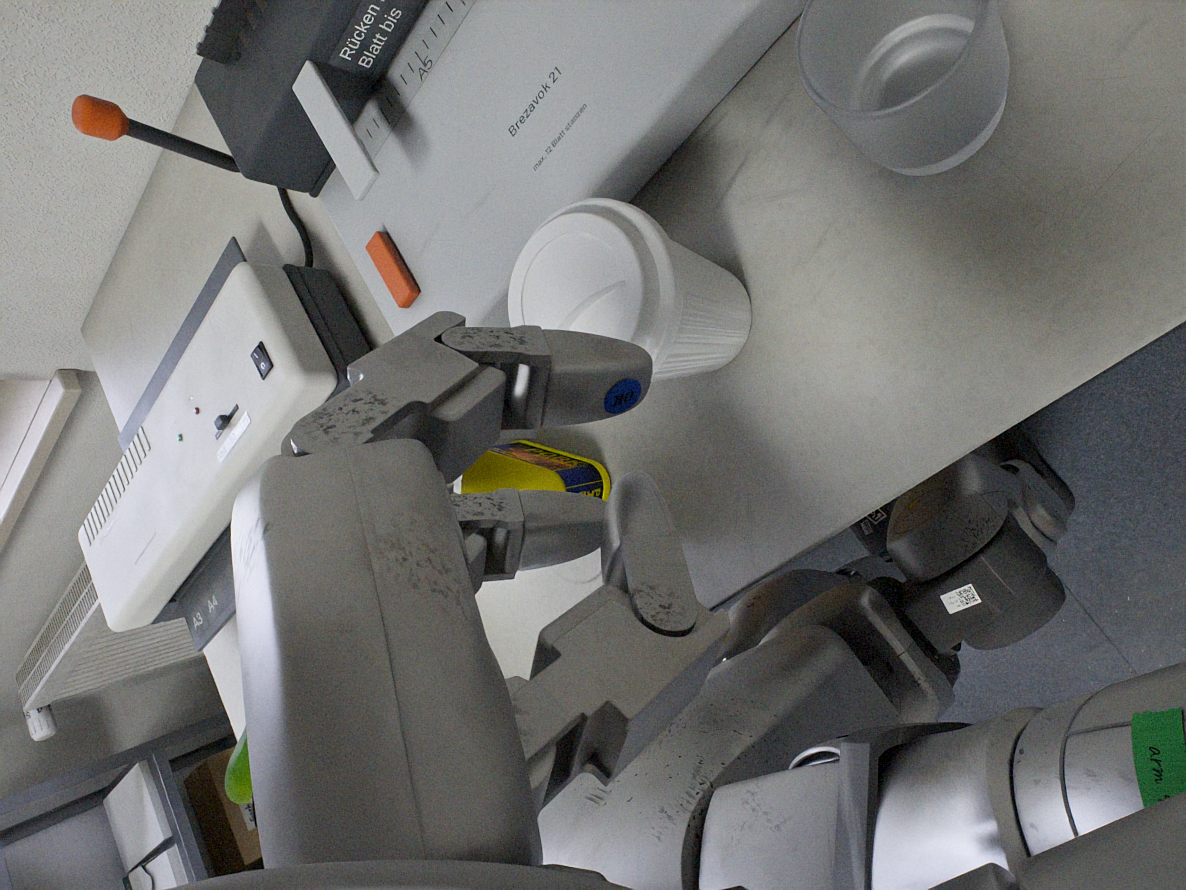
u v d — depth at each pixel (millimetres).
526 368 177
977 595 527
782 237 408
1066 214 331
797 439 409
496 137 461
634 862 230
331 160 549
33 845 1942
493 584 553
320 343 574
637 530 172
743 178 419
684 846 225
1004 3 341
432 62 489
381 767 99
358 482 124
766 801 219
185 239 791
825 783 211
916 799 176
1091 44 323
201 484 620
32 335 939
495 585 552
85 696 2164
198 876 1808
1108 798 136
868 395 386
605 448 486
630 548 165
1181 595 1018
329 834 95
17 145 731
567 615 151
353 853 94
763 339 418
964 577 529
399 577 113
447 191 488
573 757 139
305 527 116
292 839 97
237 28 507
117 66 717
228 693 794
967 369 358
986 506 552
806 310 402
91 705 2213
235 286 571
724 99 423
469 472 491
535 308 340
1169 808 91
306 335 567
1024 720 172
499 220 463
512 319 347
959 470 610
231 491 619
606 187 428
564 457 492
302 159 533
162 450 657
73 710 2176
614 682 136
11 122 710
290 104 490
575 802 273
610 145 412
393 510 122
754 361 422
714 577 445
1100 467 1062
